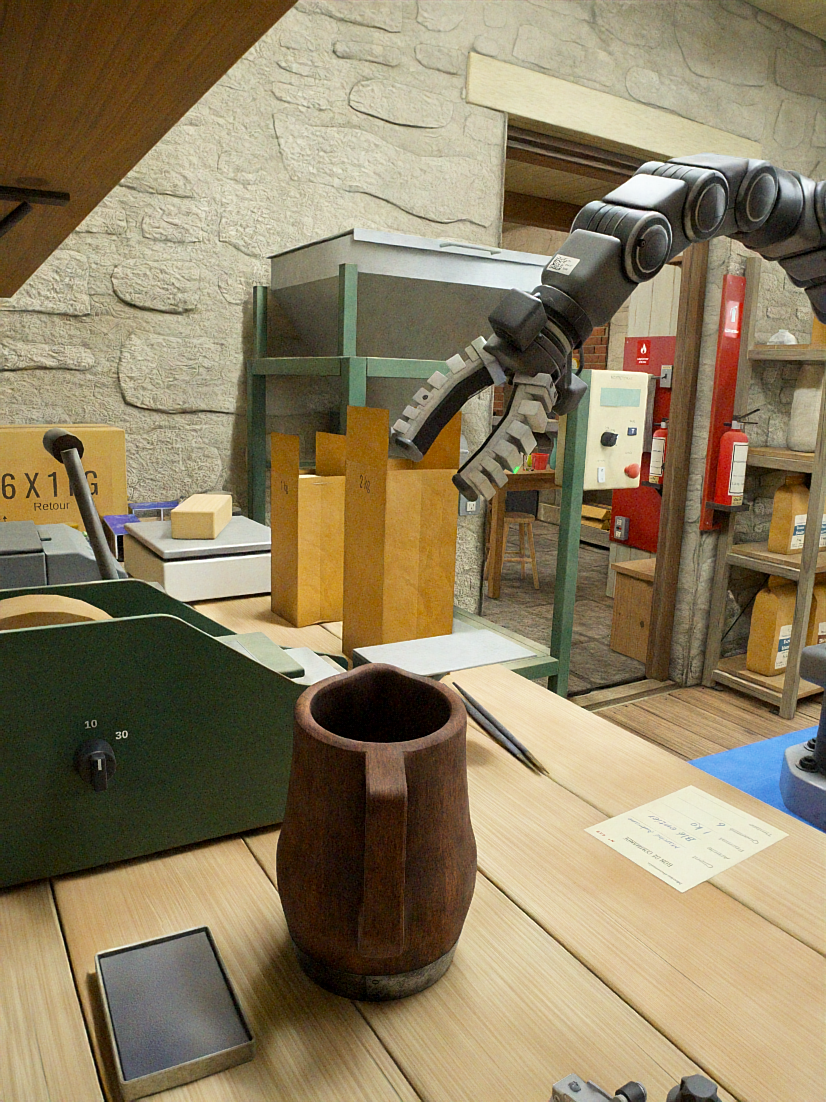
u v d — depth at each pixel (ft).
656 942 1.755
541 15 7.944
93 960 1.630
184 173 6.467
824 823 2.726
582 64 8.292
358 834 1.474
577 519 6.519
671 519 10.968
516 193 19.941
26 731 1.773
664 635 11.228
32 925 1.727
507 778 2.502
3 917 1.746
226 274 6.831
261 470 7.032
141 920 1.766
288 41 6.689
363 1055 1.424
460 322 6.144
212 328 6.866
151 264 6.483
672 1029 1.502
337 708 1.727
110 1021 1.417
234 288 6.882
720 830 2.221
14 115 1.394
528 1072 1.399
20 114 1.389
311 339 6.761
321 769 1.490
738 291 10.093
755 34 9.582
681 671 11.201
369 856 1.342
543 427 1.573
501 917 1.834
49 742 1.803
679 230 1.612
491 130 7.892
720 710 10.392
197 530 4.419
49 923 1.738
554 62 8.105
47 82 1.231
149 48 1.098
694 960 1.697
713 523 10.653
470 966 1.670
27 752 1.782
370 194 7.374
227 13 0.986
